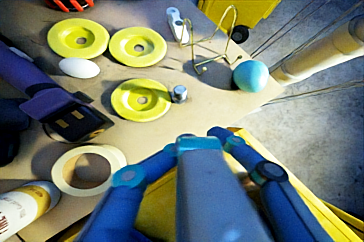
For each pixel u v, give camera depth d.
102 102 0.230
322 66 0.388
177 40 0.253
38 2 0.241
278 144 1.187
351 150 1.241
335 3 1.432
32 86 0.172
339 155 1.224
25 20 0.236
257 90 0.219
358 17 0.300
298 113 1.240
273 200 0.051
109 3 0.253
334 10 1.420
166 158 0.067
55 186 0.205
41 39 0.234
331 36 0.330
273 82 0.262
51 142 0.216
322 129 1.241
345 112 1.283
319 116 1.255
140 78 0.241
